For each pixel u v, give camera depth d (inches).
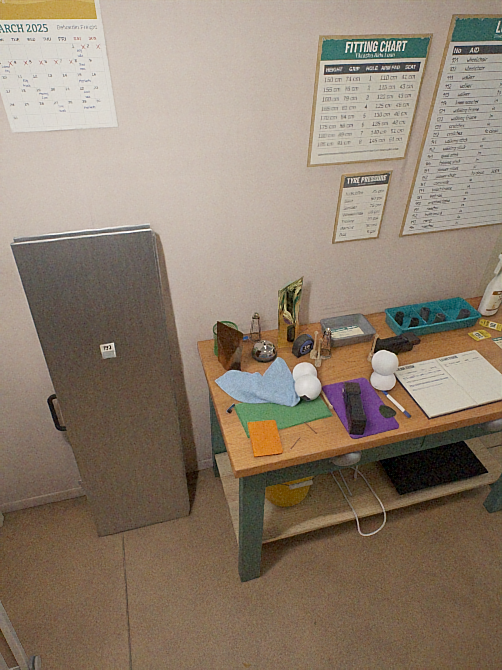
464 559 68.35
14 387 59.08
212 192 50.17
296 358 59.64
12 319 53.13
